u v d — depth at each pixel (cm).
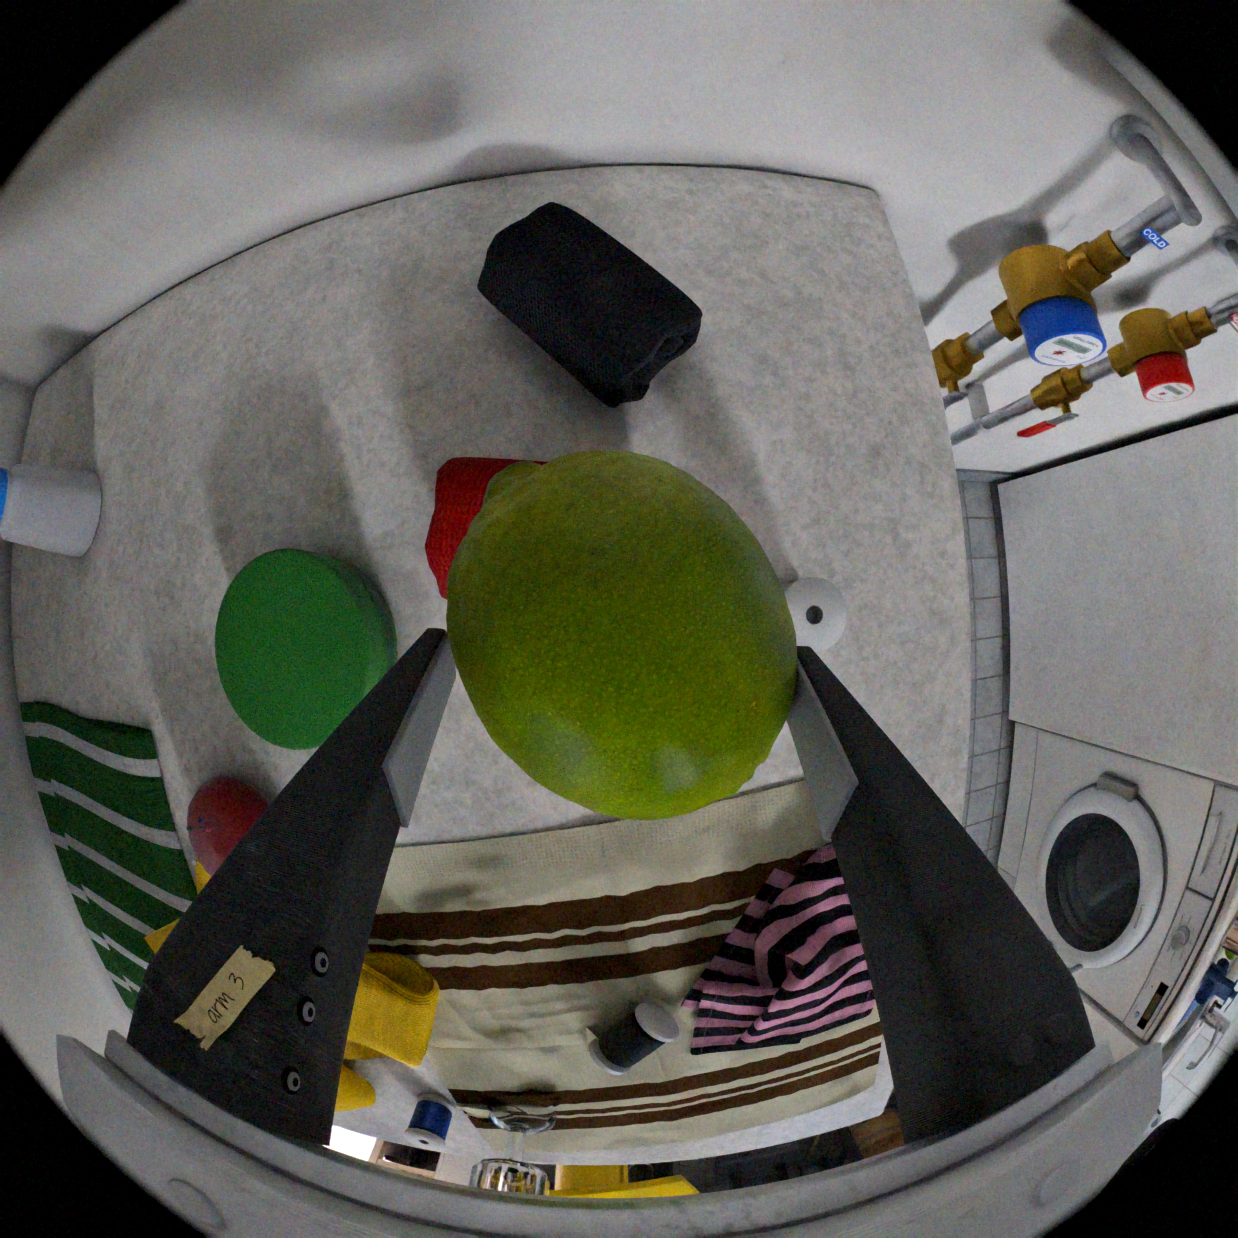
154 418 22.8
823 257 23.7
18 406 20.5
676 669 7.1
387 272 23.2
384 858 6.5
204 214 17.7
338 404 23.2
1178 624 55.9
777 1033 23.0
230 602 19.6
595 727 7.2
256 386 23.0
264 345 23.0
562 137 20.9
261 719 19.7
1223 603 43.7
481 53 13.4
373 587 22.6
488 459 19.0
